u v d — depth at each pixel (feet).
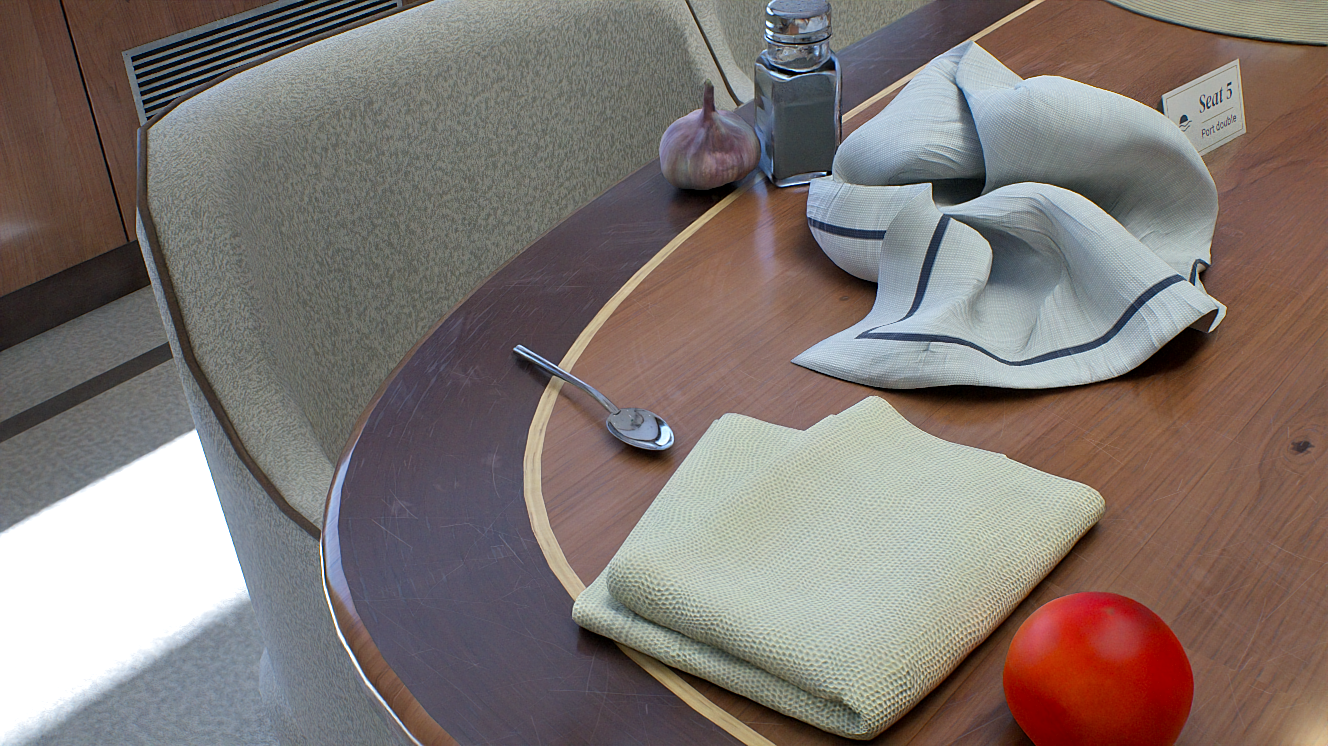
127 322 7.337
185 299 2.469
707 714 1.523
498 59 3.059
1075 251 2.134
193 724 4.890
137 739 4.842
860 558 1.640
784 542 1.675
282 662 2.734
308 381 2.804
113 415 6.587
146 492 6.058
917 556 1.622
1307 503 1.782
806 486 1.758
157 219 2.443
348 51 2.813
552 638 1.635
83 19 6.802
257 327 2.521
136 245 7.538
